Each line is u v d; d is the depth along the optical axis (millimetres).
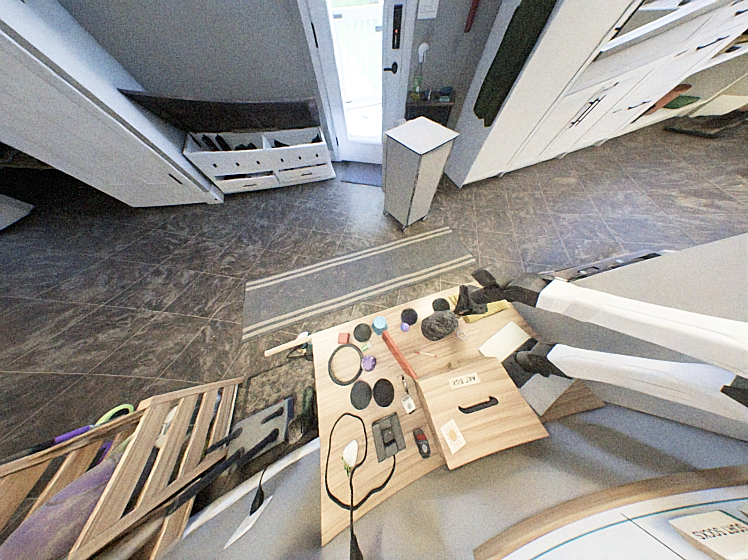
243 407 1216
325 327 1475
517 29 1567
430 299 763
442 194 2375
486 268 496
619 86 2059
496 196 2317
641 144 2638
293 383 1278
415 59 1872
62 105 1627
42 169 2460
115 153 1843
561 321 625
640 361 392
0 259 1864
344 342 640
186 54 1919
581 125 2273
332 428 553
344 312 1539
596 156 2601
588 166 2510
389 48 1857
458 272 1735
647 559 301
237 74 2030
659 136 2682
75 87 1571
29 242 1956
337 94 2189
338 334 656
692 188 2189
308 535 529
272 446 1059
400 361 534
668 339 322
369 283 1680
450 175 2535
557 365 491
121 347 1465
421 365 634
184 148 2072
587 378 460
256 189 2444
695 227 1938
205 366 1365
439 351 656
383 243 1942
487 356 634
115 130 1720
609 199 2185
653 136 2695
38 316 1609
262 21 1870
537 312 685
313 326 1481
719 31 2034
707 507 346
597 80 1901
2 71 1534
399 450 507
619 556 304
